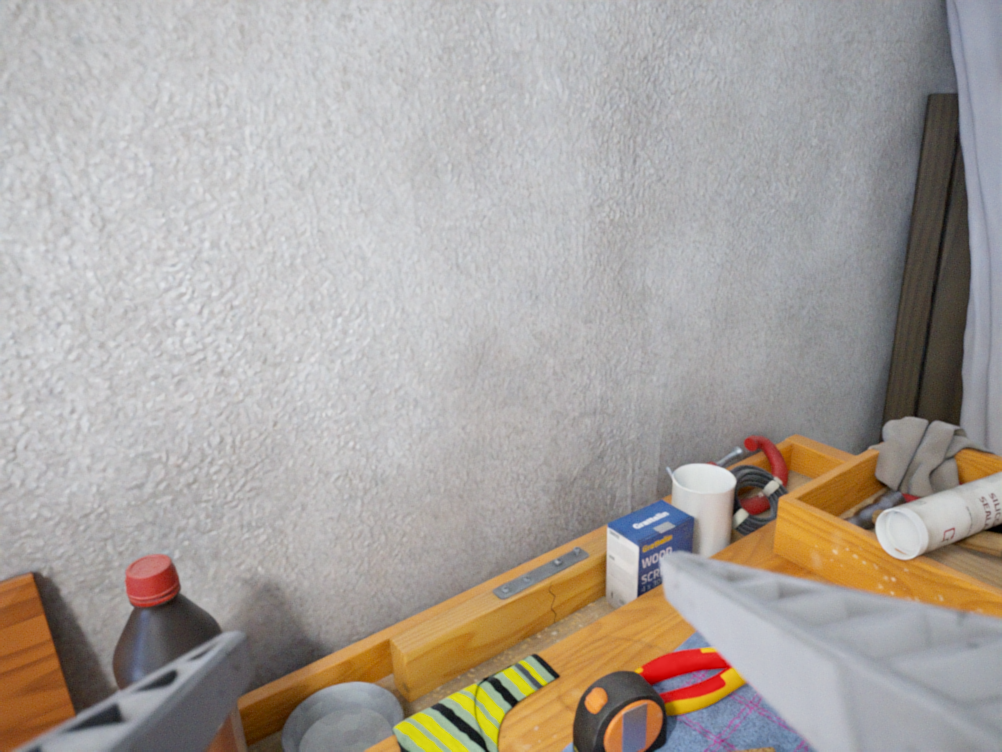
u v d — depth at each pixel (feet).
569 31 2.425
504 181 2.443
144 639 1.700
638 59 2.645
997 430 3.610
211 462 2.087
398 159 2.188
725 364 3.423
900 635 0.303
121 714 0.362
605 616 2.513
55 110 1.650
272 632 2.360
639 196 2.821
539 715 2.120
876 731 0.252
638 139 2.749
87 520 1.927
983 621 0.281
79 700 2.041
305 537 2.342
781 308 3.590
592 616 2.746
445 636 2.389
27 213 1.672
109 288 1.815
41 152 1.654
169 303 1.905
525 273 2.592
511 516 2.853
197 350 1.981
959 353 4.082
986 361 3.694
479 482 2.709
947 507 2.393
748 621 0.350
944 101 3.827
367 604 2.558
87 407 1.858
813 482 2.851
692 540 2.753
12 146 1.620
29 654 1.841
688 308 3.157
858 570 2.548
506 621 2.548
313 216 2.084
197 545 2.132
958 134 3.881
